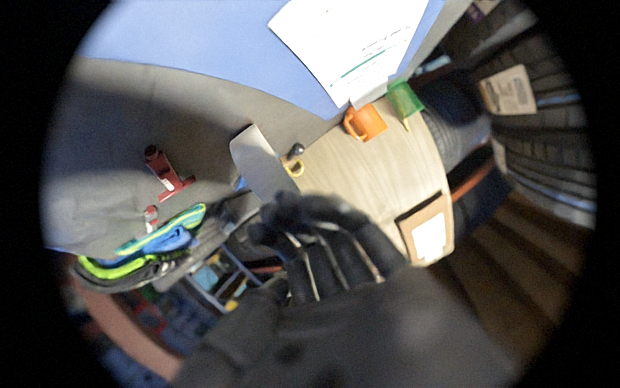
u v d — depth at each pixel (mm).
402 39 52
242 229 302
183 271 246
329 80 104
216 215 286
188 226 151
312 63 67
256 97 78
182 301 1512
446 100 277
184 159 67
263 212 58
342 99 175
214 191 174
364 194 403
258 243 58
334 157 389
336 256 60
